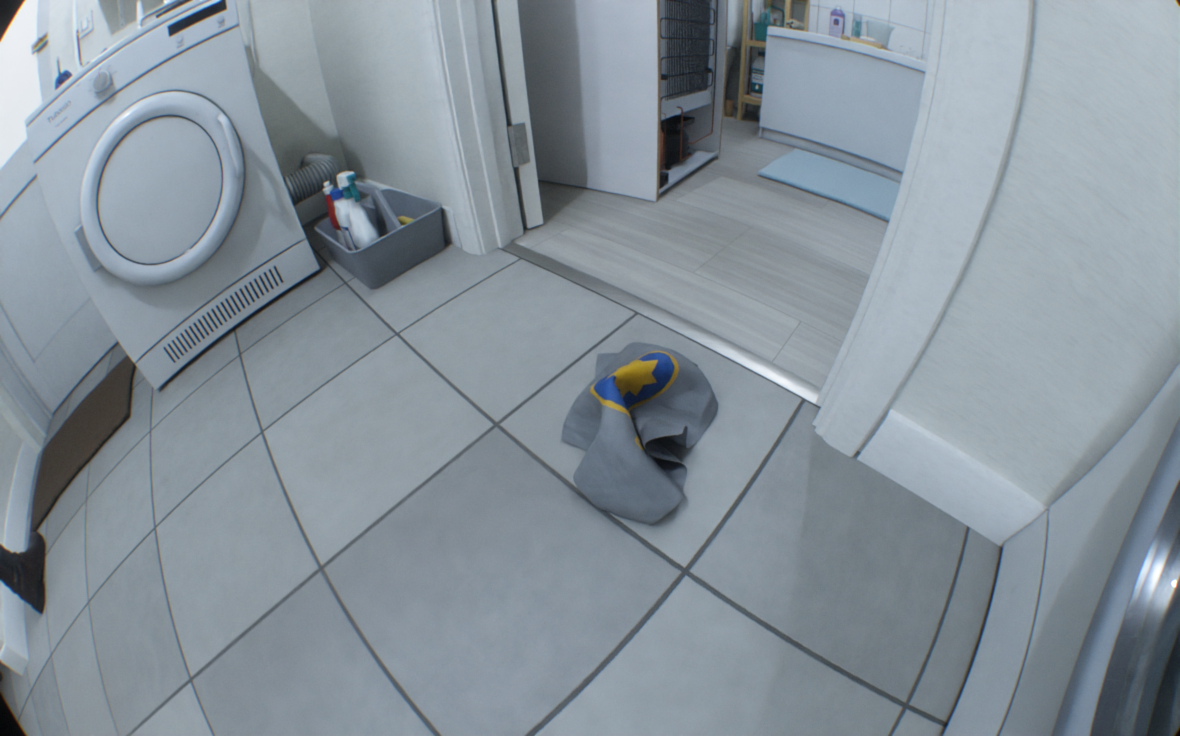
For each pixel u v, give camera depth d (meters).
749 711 0.308
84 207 0.323
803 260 0.874
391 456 0.554
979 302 0.298
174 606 0.333
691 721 0.308
